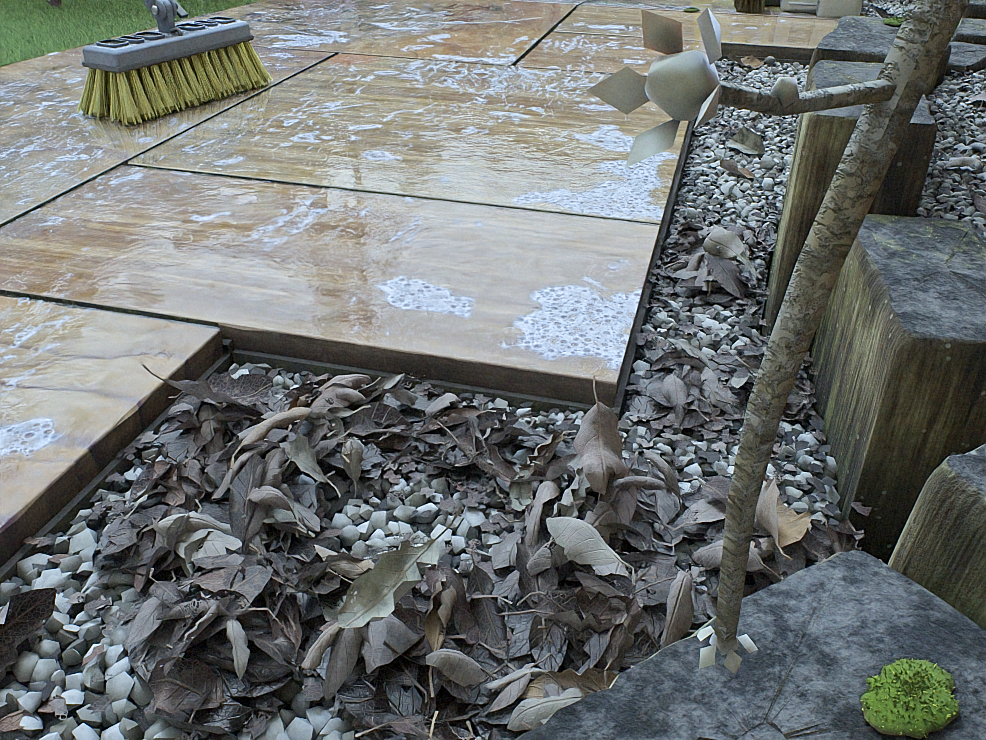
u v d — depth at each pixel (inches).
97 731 15.69
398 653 15.33
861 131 4.68
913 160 23.99
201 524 19.01
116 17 85.70
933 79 47.59
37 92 48.53
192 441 21.96
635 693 10.43
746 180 40.72
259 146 40.99
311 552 19.13
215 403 23.15
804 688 10.51
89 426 21.94
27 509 19.45
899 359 18.73
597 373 24.31
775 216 36.64
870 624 11.35
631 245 31.80
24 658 16.87
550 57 57.76
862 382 21.10
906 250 22.09
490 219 33.75
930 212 31.67
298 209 34.39
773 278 29.34
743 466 5.99
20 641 16.83
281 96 48.54
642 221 33.85
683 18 70.27
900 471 19.99
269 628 16.78
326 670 16.32
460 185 36.92
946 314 19.20
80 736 15.43
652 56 58.39
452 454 21.75
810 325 5.21
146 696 16.44
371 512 20.66
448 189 36.49
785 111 4.32
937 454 19.58
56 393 23.18
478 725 15.36
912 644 11.09
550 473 19.87
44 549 19.94
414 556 16.06
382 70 54.02
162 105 44.50
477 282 29.07
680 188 40.38
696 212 37.26
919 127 23.63
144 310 27.20
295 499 19.73
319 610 17.33
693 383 24.69
